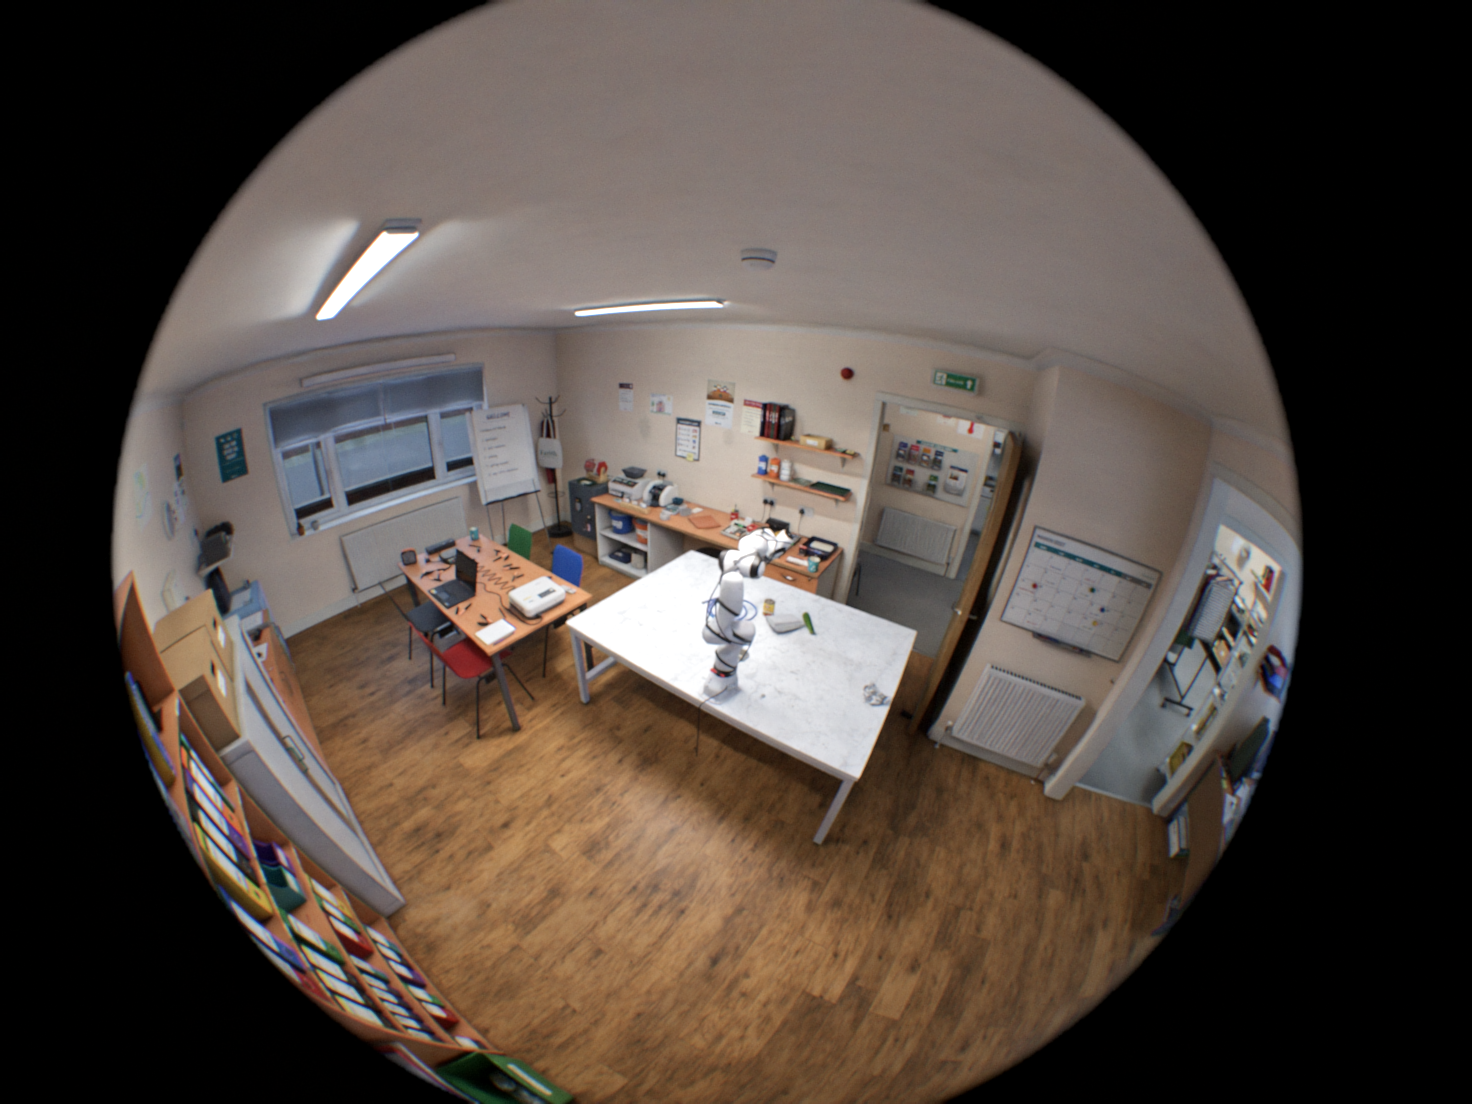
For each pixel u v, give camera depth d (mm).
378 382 3131
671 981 1268
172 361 490
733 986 1255
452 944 1220
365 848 1462
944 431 4253
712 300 2018
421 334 3239
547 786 2171
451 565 2952
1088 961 841
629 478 4337
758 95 277
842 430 3173
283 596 2789
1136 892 1084
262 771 767
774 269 1207
